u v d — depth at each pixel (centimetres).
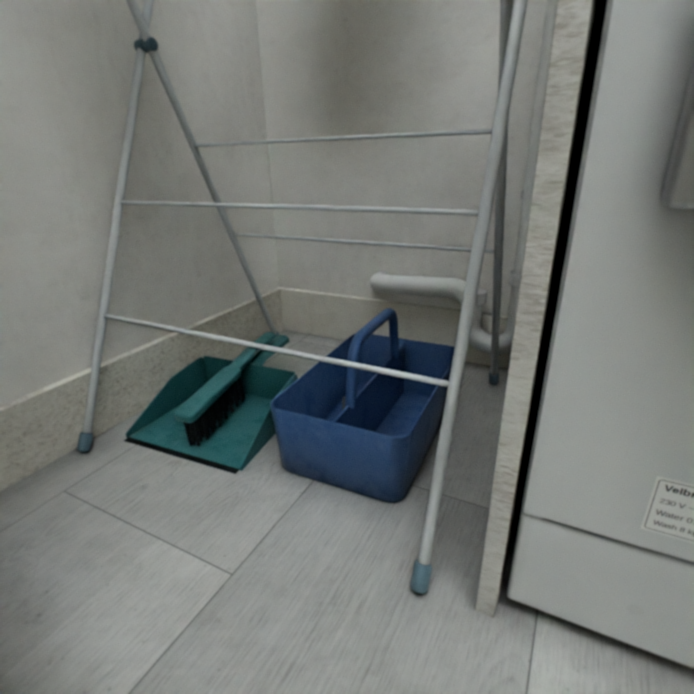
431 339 98.6
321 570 48.5
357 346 58.7
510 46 43.0
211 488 61.1
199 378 85.8
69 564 49.9
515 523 54.0
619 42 24.5
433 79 81.1
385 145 89.4
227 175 91.9
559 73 25.4
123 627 42.9
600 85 25.5
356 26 83.8
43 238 62.3
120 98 68.9
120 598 45.8
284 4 88.4
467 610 43.8
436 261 93.2
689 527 32.2
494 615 43.2
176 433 73.5
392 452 53.4
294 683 38.0
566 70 25.2
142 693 37.5
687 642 35.8
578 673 38.2
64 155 63.0
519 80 75.1
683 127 22.5
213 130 86.6
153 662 39.8
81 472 64.9
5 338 60.1
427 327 98.0
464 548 50.8
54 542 52.9
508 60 43.0
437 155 85.5
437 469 44.7
